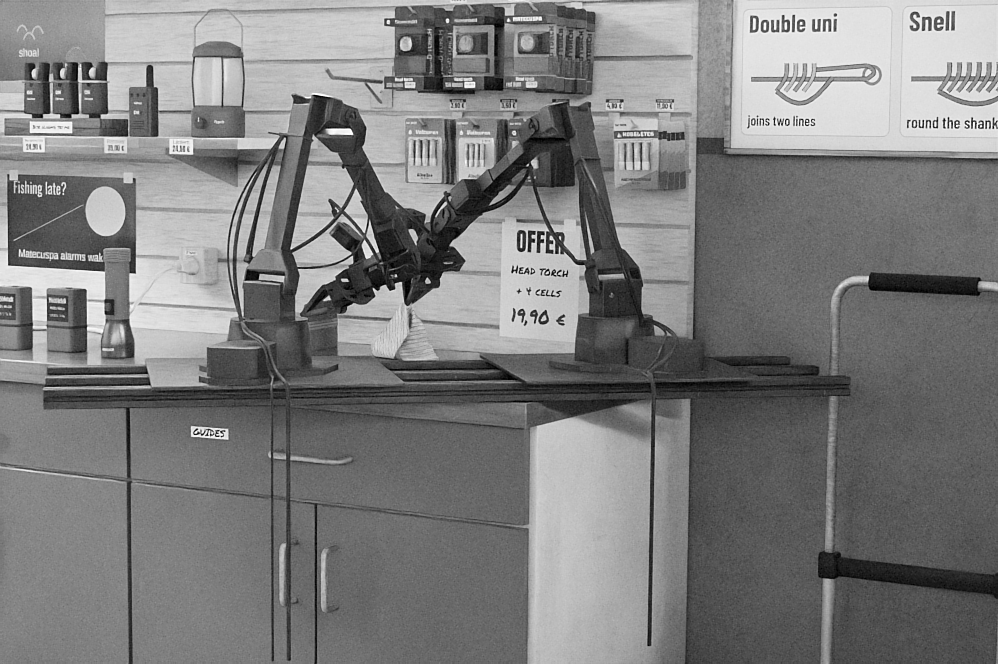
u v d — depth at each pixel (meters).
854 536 3.572
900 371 3.507
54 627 3.718
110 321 3.732
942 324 3.464
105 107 4.081
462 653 3.285
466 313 3.894
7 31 4.410
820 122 3.534
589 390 3.206
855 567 3.398
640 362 3.247
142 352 3.829
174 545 3.563
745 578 3.682
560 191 3.773
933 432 3.486
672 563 3.677
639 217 3.697
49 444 3.689
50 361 3.668
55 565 3.705
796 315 3.594
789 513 3.630
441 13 3.732
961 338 3.449
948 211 3.443
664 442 3.618
